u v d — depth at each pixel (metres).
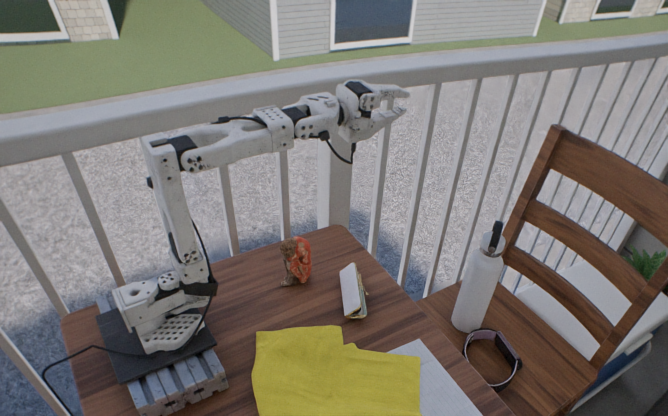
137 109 0.590
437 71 0.790
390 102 0.812
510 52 0.878
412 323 0.734
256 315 0.715
